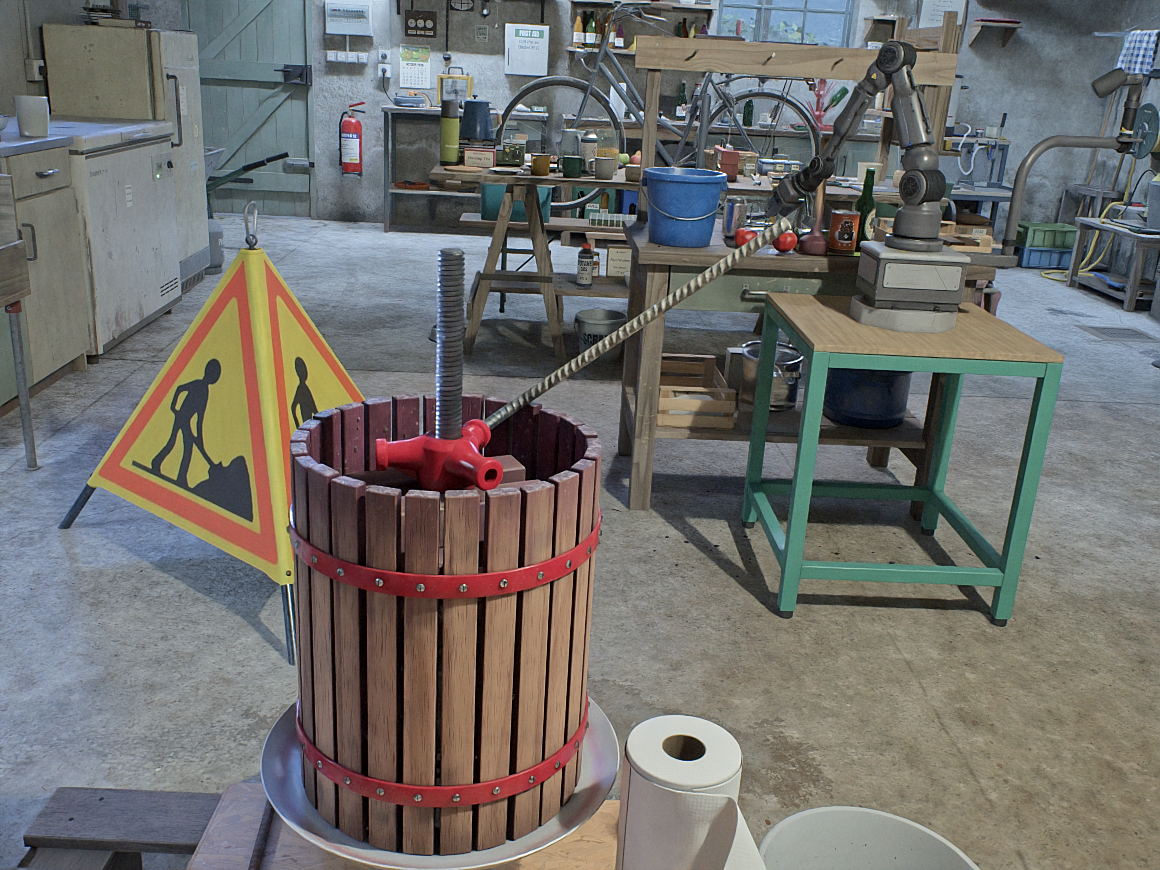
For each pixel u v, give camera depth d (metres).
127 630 2.287
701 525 2.980
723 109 5.718
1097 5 7.581
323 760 1.069
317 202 7.849
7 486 2.974
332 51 7.476
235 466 2.360
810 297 2.760
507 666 1.012
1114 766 2.018
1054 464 3.629
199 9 7.416
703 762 1.055
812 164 2.607
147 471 2.545
